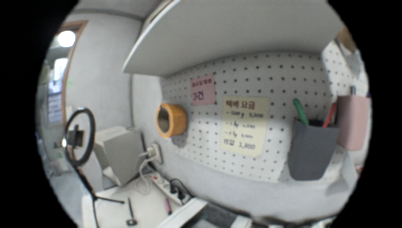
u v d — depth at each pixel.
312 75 0.089
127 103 0.717
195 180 0.336
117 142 0.373
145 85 0.504
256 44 0.124
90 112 0.199
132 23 0.529
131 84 0.730
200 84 0.243
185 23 0.085
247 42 0.124
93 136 0.178
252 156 0.183
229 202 0.250
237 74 0.185
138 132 0.558
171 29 0.093
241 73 0.180
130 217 0.155
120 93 0.649
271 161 0.158
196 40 0.128
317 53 0.066
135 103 0.665
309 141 0.069
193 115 0.270
